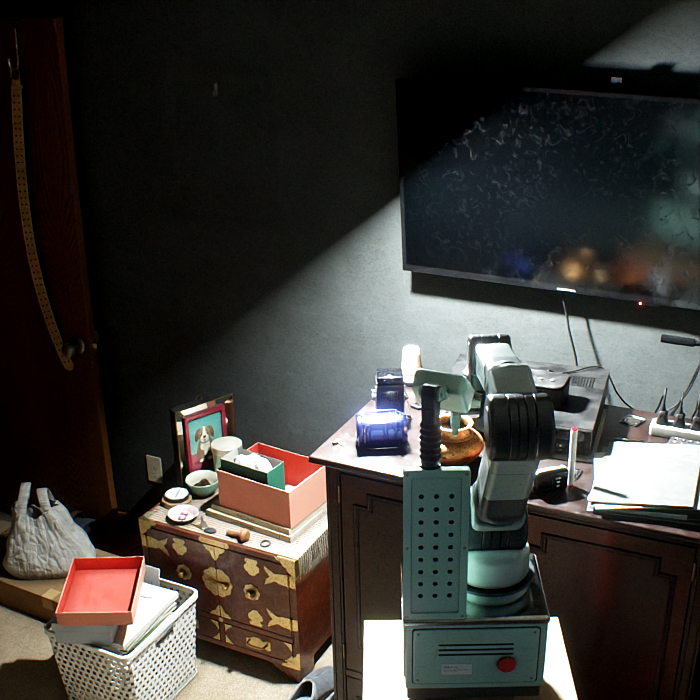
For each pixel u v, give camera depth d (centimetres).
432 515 173.6
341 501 268.7
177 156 345.5
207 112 334.3
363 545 270.5
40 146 354.2
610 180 273.1
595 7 268.9
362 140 313.3
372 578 273.1
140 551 406.0
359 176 318.0
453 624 181.6
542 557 247.2
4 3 356.2
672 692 244.0
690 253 271.4
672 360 293.6
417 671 185.9
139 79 341.6
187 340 371.1
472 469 255.8
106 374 395.2
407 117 291.9
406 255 310.6
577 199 279.5
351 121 312.7
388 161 312.0
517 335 312.9
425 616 181.0
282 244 339.1
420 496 172.2
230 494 332.0
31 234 365.6
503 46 283.9
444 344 325.2
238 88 326.1
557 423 260.3
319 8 304.3
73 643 303.6
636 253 278.3
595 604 245.1
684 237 270.3
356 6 298.9
